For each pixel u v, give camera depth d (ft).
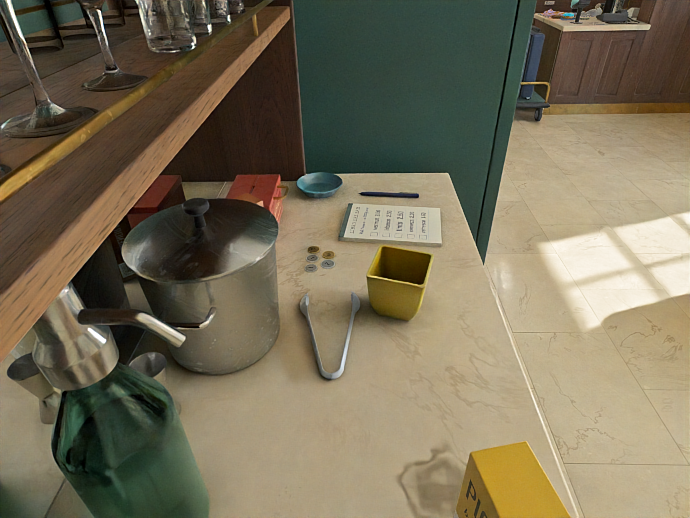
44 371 1.000
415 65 3.500
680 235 8.393
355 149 3.910
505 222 8.903
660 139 12.236
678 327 6.460
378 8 3.282
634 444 5.007
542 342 6.280
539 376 5.801
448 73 3.528
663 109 13.889
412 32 3.367
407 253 2.334
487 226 4.321
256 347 2.047
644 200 9.506
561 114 14.063
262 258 1.831
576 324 6.553
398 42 3.409
